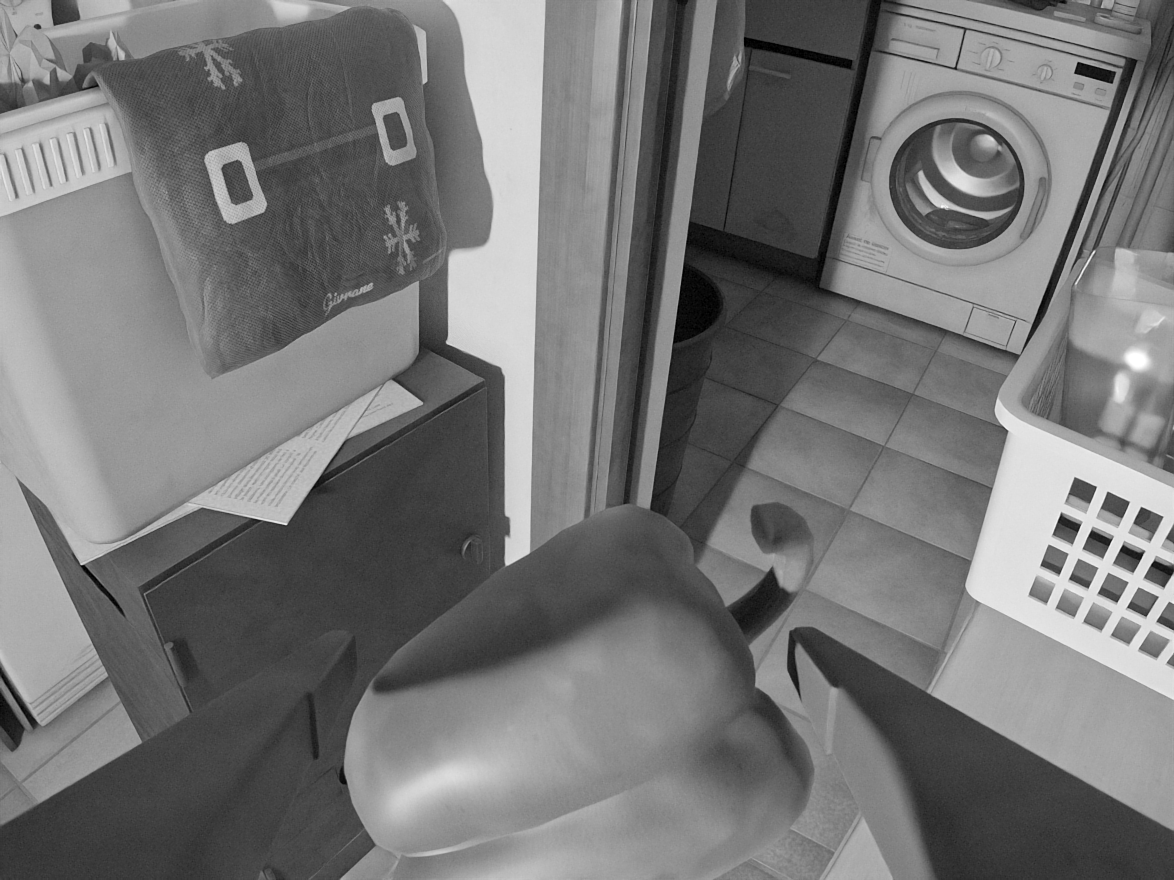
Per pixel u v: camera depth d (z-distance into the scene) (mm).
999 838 90
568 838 139
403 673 152
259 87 537
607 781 137
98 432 565
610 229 723
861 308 2397
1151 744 387
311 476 709
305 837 921
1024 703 406
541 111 688
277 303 576
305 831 916
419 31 660
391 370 814
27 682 1093
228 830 100
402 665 154
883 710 126
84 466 569
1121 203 2375
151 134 487
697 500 1687
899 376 2114
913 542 1625
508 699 138
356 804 147
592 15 619
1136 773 374
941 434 1923
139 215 523
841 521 1663
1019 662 427
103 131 473
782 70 2172
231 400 659
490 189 776
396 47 623
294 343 691
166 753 110
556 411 854
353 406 792
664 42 670
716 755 143
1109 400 564
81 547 625
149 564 620
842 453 1840
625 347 799
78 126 459
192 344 562
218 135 516
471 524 932
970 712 401
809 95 2168
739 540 1602
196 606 652
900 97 2057
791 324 2290
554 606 143
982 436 1928
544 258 764
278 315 581
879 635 1432
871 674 140
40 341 501
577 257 743
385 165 629
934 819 98
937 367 2164
